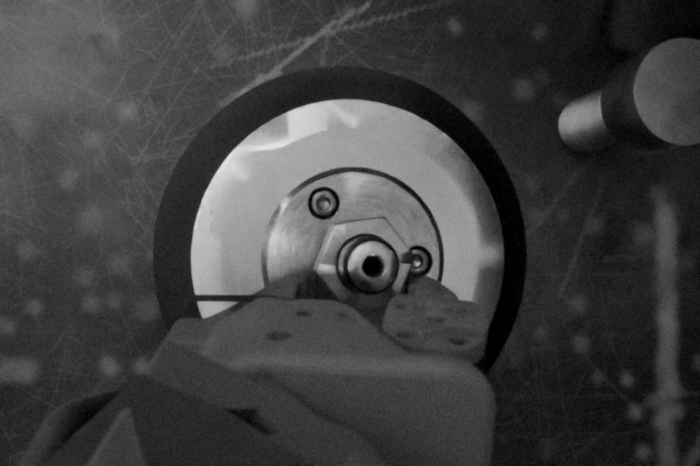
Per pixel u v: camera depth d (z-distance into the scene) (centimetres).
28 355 24.7
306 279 20.4
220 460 9.1
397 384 11.9
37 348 24.7
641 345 26.8
